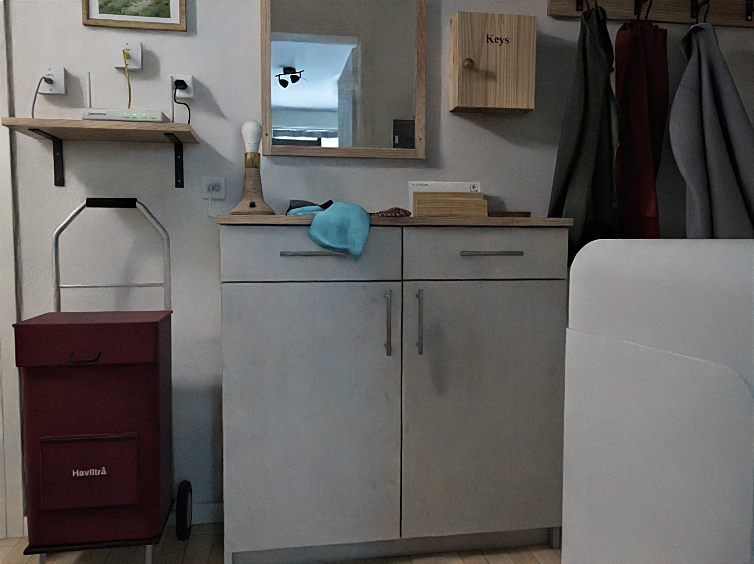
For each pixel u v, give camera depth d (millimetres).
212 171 1910
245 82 1909
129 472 1568
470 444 1727
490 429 1733
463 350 1705
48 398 1534
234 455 1621
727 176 1910
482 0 2012
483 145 2045
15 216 1828
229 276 1588
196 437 1957
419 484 1710
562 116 2083
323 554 1730
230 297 1592
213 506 1967
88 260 1869
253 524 1642
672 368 602
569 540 772
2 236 1814
